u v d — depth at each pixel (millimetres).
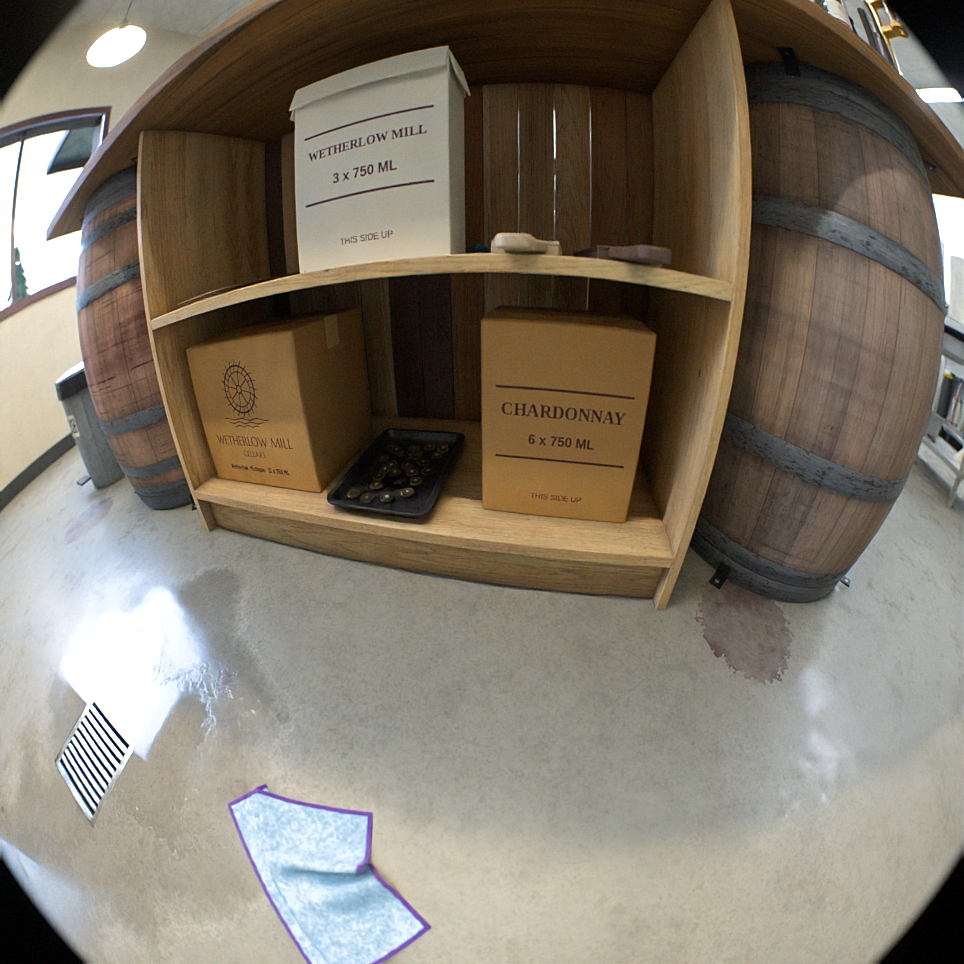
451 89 362
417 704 490
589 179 677
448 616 632
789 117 256
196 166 518
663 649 548
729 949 133
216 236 666
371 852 305
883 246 225
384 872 285
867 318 287
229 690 464
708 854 261
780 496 494
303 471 711
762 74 255
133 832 201
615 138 612
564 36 375
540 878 283
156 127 345
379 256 488
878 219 214
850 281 289
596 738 436
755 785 318
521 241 330
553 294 828
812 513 457
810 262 330
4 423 756
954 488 676
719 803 316
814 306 349
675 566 566
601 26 323
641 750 410
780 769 321
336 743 426
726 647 528
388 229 466
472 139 675
